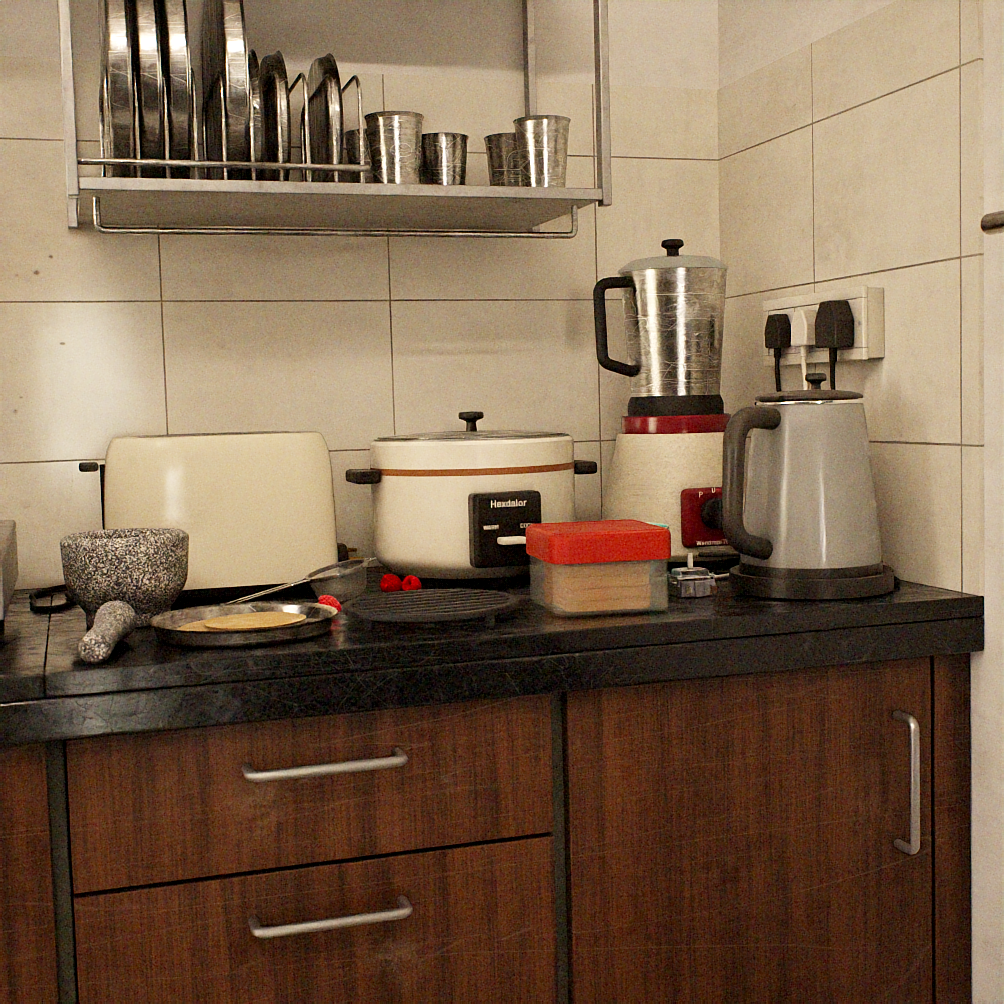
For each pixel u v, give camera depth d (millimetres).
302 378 1803
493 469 1581
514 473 1590
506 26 1866
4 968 1184
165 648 1262
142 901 1217
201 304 1756
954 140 1447
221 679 1205
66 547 1370
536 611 1422
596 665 1313
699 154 1958
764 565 1479
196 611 1393
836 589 1439
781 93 1787
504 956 1326
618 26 1916
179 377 1753
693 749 1375
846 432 1460
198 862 1230
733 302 1943
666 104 1938
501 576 1612
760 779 1401
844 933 1443
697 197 1961
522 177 1676
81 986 1205
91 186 1440
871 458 1626
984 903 1471
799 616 1379
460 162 1754
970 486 1449
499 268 1876
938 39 1465
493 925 1321
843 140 1651
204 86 1701
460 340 1866
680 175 1951
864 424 1485
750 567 1498
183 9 1479
